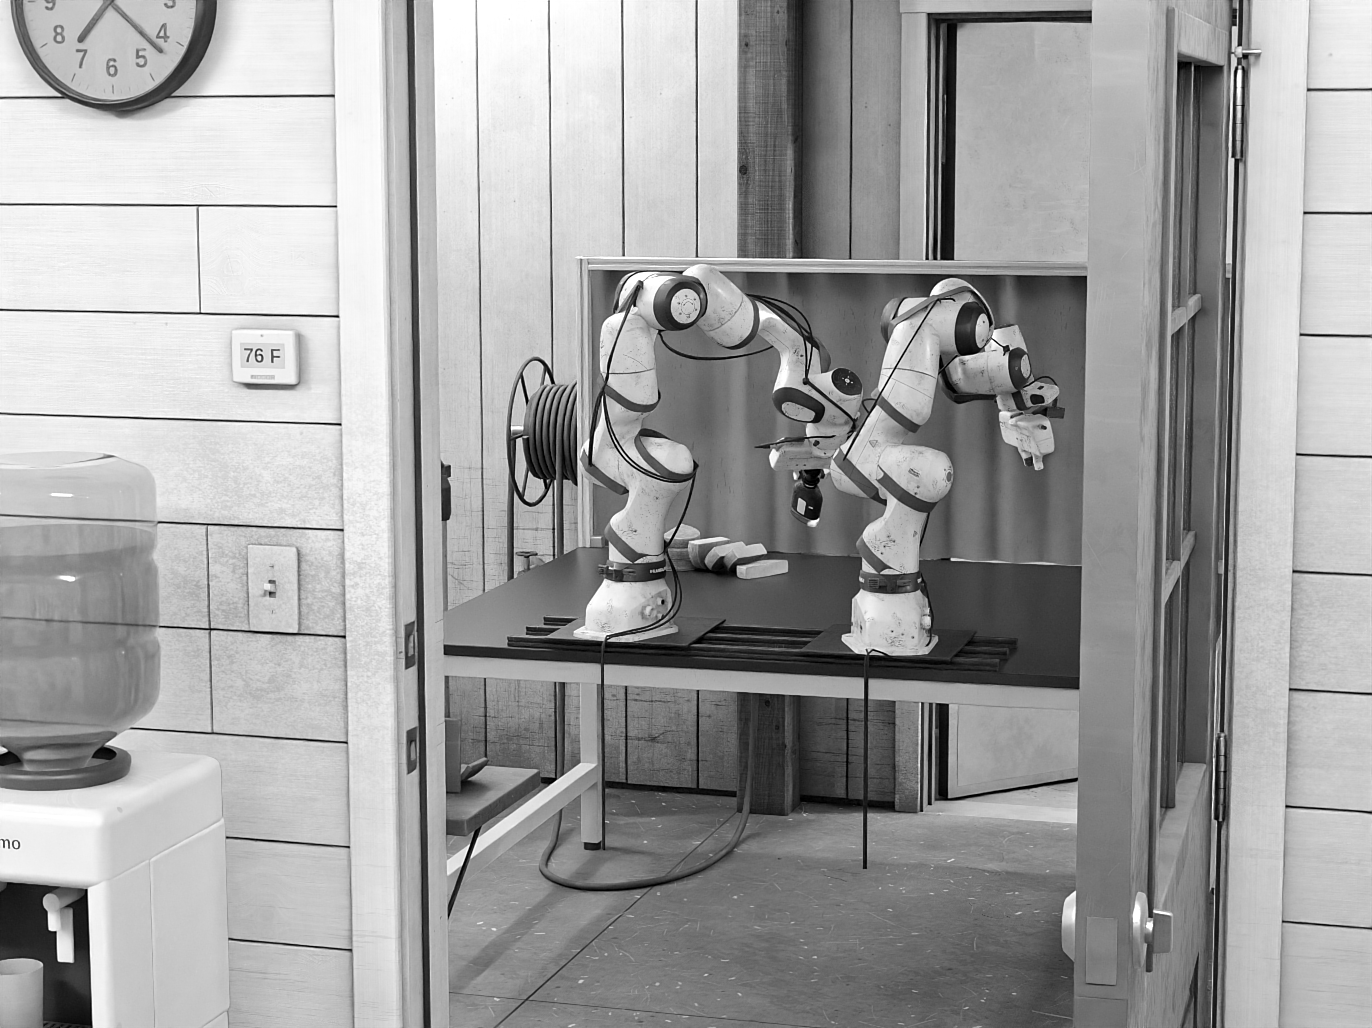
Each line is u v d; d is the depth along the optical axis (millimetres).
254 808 3628
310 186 3481
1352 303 3125
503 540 7395
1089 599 2197
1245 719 3210
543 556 7369
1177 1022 2805
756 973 5805
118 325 3587
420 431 3533
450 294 7342
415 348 3519
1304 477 3168
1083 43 7177
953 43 6978
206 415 3568
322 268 3491
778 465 5731
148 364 3583
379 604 3514
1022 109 7100
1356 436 3145
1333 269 3126
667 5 7057
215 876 3542
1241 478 3173
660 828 6999
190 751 3644
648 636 5383
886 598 5263
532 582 6199
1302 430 3162
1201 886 3106
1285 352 3138
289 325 3516
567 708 7409
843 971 5817
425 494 3555
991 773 7314
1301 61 3089
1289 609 3179
